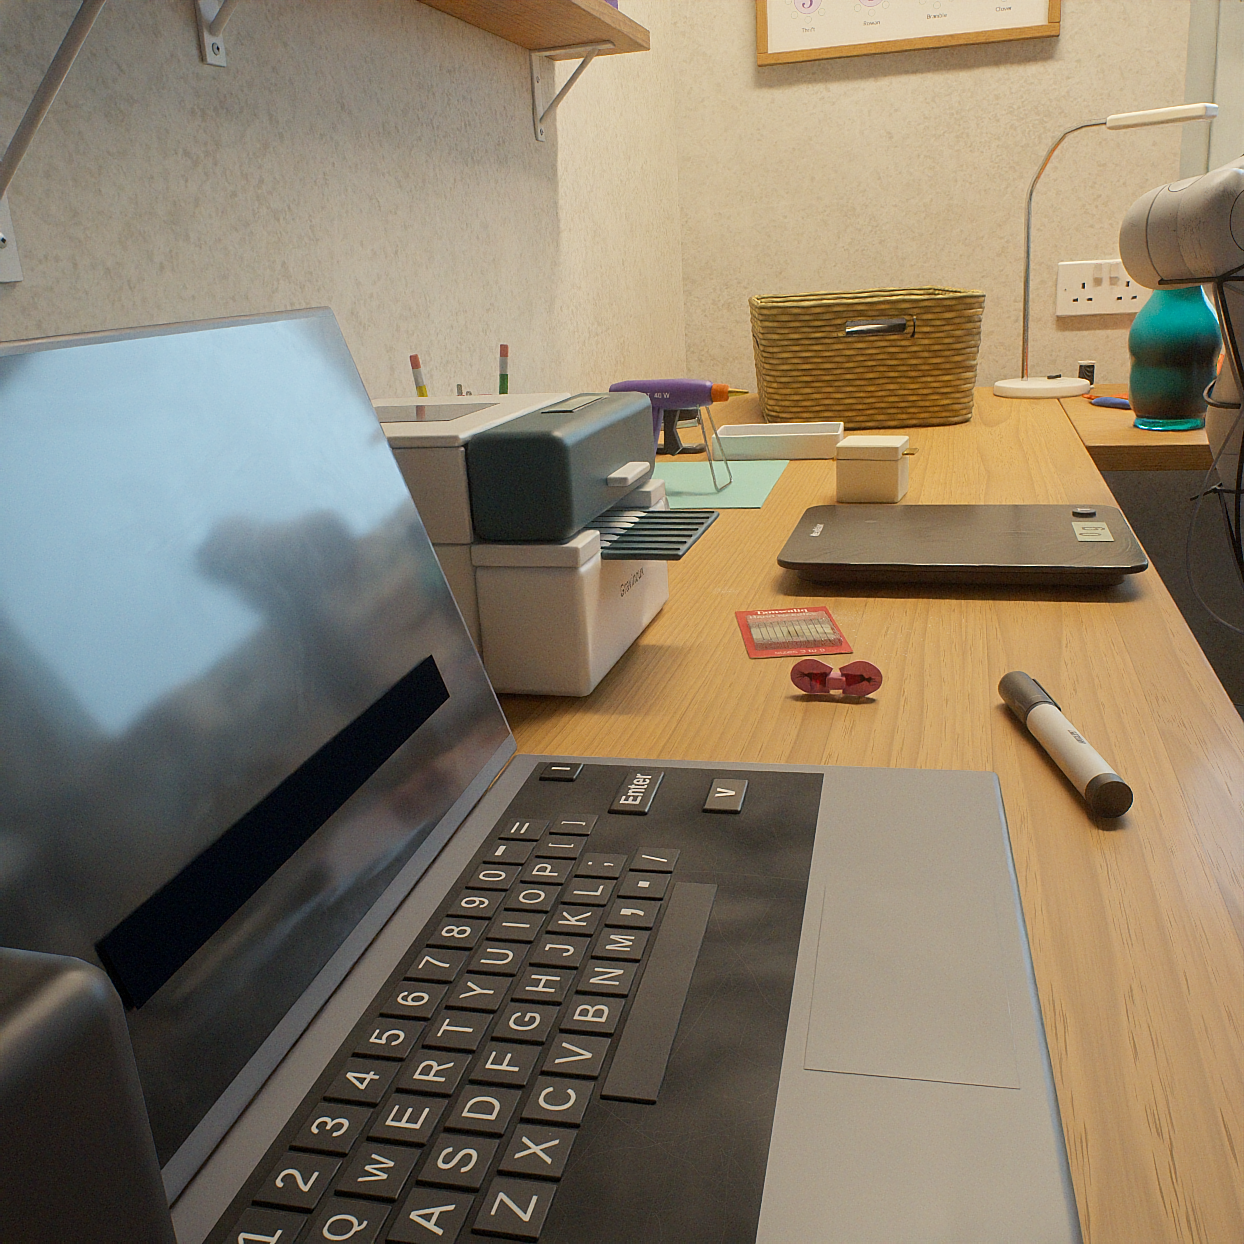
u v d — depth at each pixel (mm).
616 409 694
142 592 338
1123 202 1821
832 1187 280
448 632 513
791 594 820
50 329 633
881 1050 327
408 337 1044
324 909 374
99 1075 145
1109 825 472
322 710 406
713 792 489
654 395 1182
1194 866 437
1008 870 417
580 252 1502
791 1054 328
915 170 1890
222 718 355
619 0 1638
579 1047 335
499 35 1214
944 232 1906
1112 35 1756
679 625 766
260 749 368
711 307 2047
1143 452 1324
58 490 319
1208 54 1821
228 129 780
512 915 406
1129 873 435
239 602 380
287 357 453
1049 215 1856
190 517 369
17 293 609
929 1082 314
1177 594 1977
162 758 326
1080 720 576
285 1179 292
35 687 292
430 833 450
